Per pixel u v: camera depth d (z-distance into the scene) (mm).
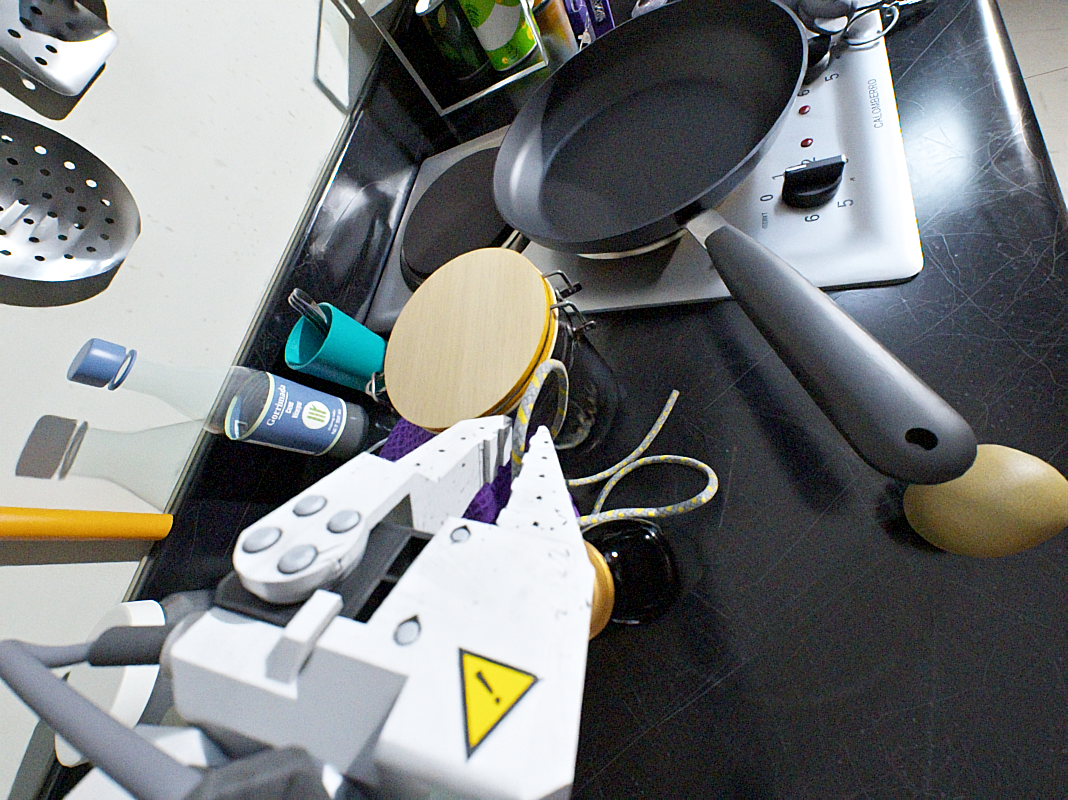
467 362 178
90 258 277
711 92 309
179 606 317
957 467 115
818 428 213
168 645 68
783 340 159
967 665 159
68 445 278
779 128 227
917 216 227
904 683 165
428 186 521
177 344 331
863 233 235
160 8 322
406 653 56
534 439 129
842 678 174
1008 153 217
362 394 425
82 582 284
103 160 293
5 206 250
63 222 270
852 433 133
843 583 185
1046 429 172
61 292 275
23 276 249
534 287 175
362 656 55
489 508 263
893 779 157
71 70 268
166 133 325
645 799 191
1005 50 240
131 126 307
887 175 239
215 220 355
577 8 455
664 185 297
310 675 55
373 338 389
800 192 255
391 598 64
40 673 57
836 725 170
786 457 215
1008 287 196
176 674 58
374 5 462
